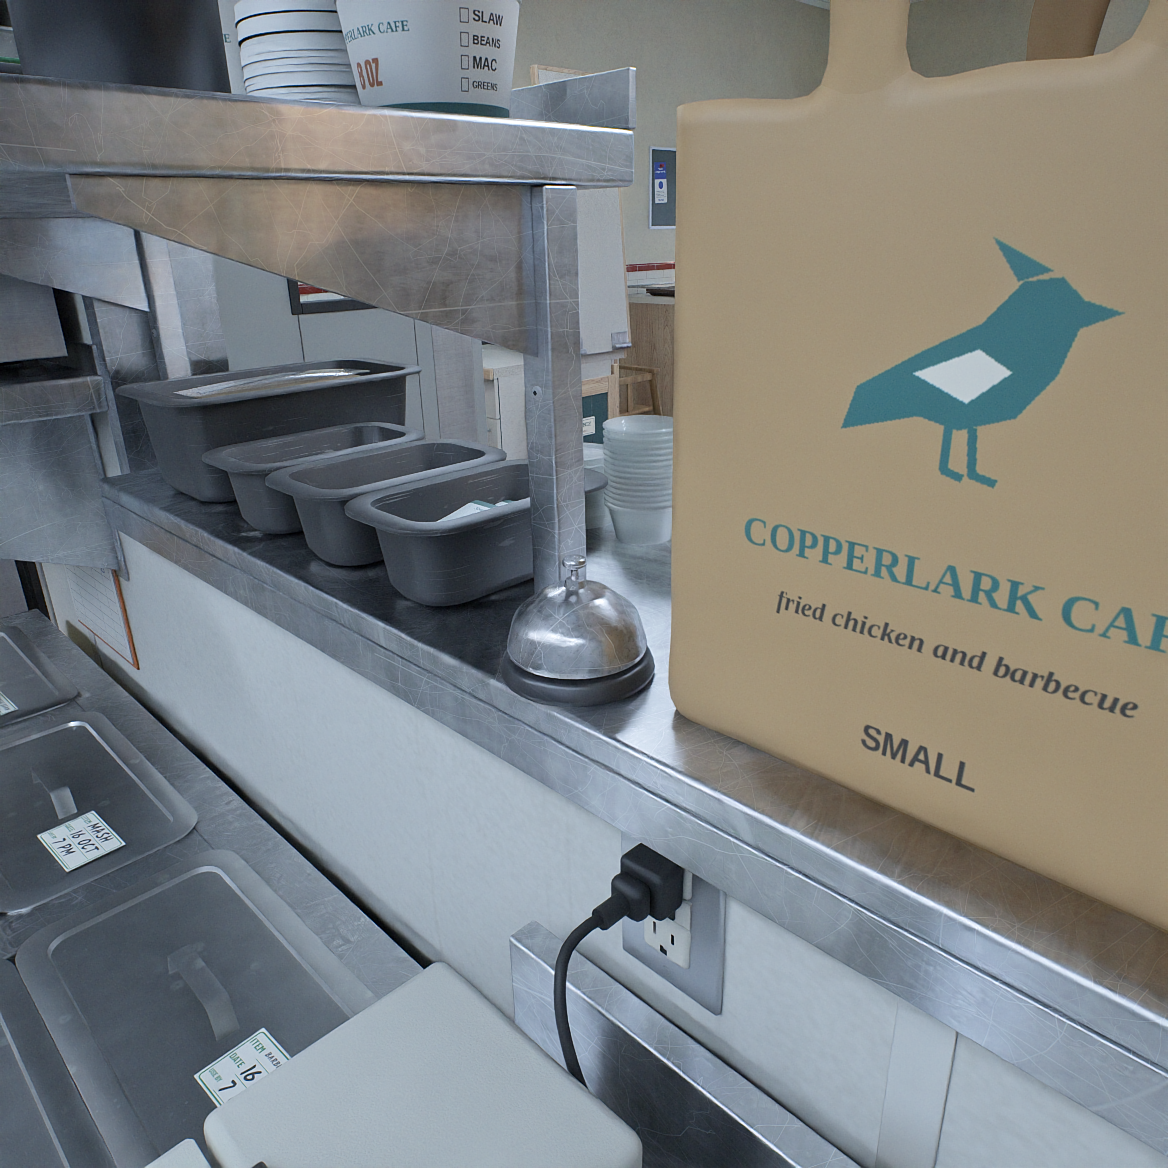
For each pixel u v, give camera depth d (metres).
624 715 0.439
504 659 0.478
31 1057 0.594
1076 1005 0.284
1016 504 0.293
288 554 0.675
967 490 0.303
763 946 0.433
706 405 0.371
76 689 1.084
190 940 0.695
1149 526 0.267
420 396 1.834
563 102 0.519
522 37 4.086
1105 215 0.253
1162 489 0.262
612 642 0.448
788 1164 0.400
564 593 0.462
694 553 0.398
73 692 1.077
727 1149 0.430
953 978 0.315
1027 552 0.295
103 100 0.312
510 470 0.656
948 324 0.293
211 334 0.954
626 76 0.483
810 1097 0.439
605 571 0.626
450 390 1.879
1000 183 0.270
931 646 0.329
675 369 0.381
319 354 1.651
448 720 0.524
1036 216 0.265
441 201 0.431
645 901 0.434
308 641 0.639
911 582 0.328
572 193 0.475
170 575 0.934
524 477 0.660
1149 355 0.255
